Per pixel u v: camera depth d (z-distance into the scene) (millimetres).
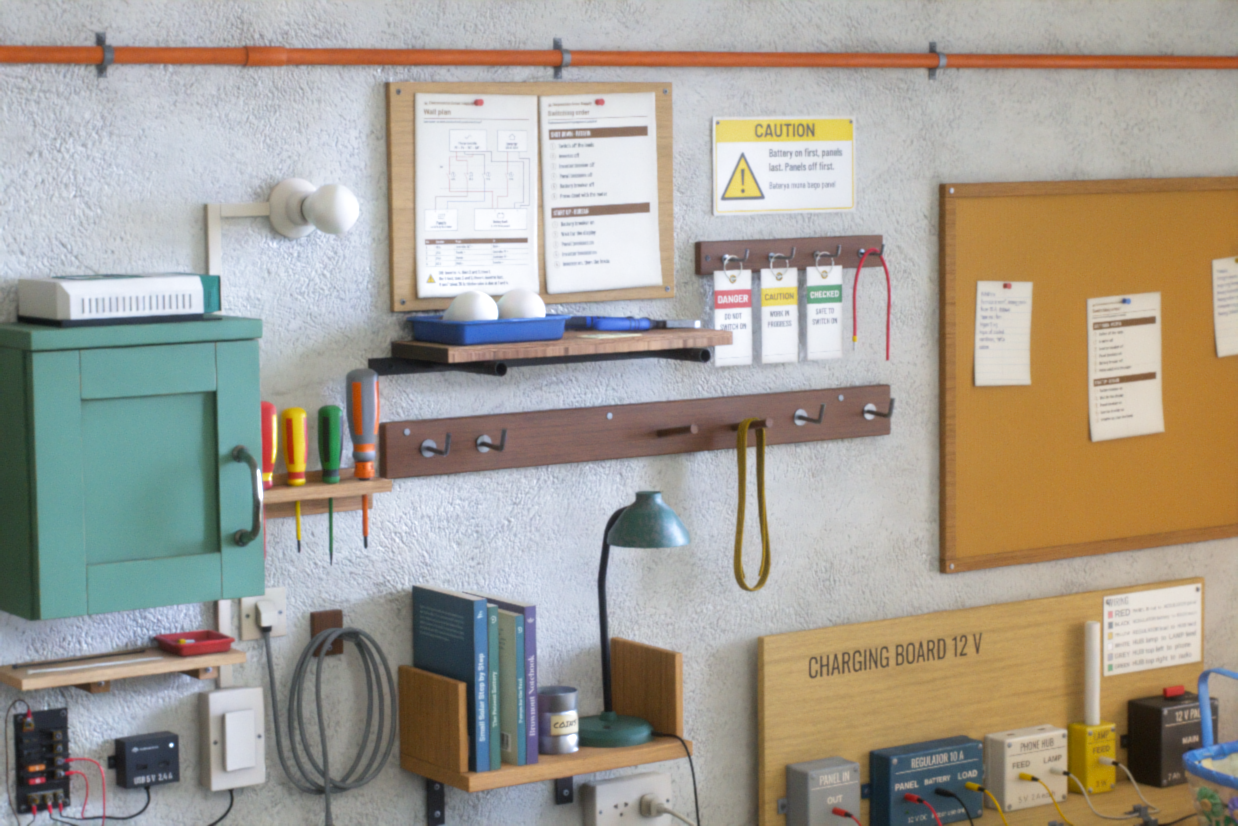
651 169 3611
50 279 3098
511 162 3492
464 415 3496
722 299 3668
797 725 3779
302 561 3383
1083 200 4041
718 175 3684
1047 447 4037
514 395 3535
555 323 3409
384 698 3461
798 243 3753
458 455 3474
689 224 3667
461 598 3363
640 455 3629
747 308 3692
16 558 3075
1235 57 4183
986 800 3974
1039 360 4016
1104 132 4070
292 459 3312
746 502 3753
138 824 3286
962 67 3889
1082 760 4038
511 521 3546
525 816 3591
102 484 3076
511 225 3499
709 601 3731
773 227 3745
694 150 3663
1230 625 4292
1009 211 3963
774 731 3758
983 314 3949
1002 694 3984
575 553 3605
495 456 3505
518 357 3369
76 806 3240
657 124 3613
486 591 3533
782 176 3743
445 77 3445
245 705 3313
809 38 3756
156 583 3113
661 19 3619
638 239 3609
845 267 3801
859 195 3823
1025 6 3967
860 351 3844
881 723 3862
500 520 3537
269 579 3359
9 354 3054
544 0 3517
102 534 3080
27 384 3026
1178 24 4137
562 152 3533
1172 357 4165
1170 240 4145
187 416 3128
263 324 3330
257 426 3168
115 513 3087
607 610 3639
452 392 3484
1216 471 4235
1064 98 4021
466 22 3456
